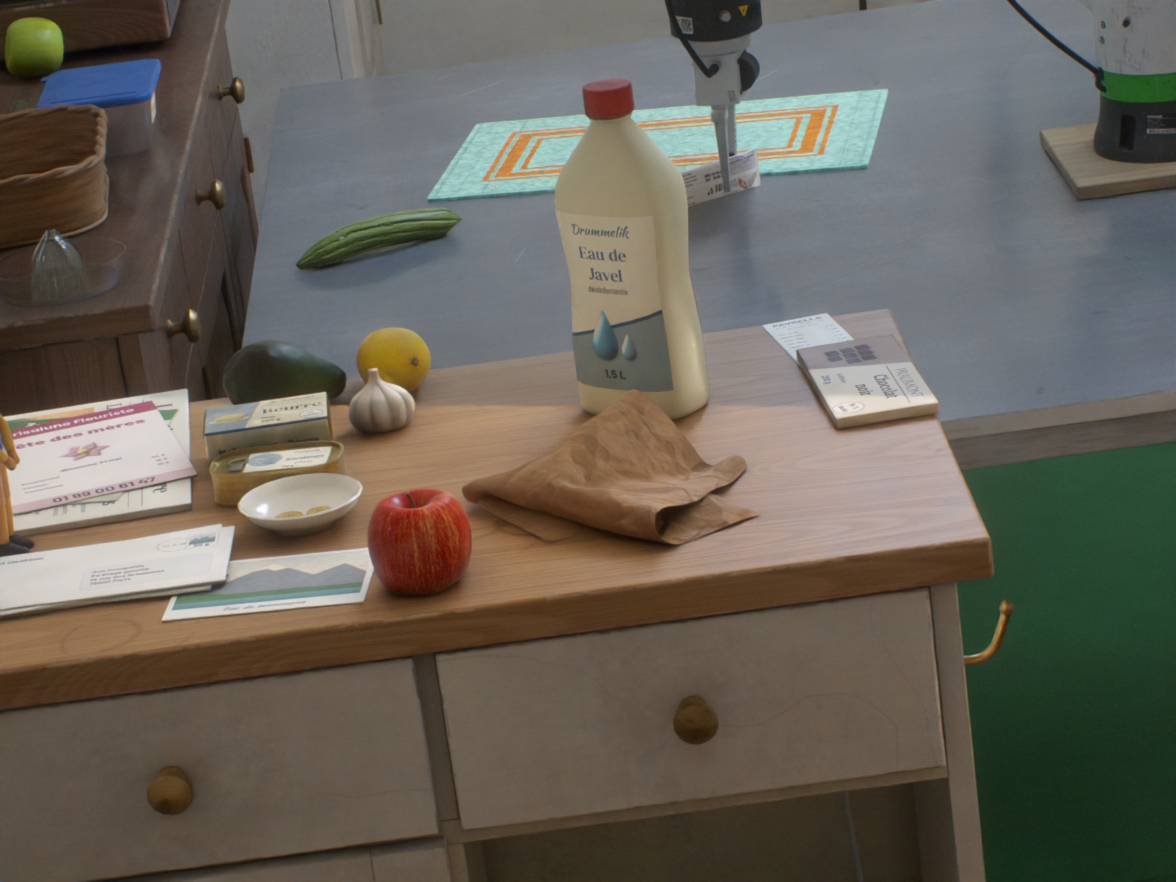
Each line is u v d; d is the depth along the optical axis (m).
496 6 6.619
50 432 2.929
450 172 4.092
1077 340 3.262
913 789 2.884
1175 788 3.441
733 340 2.958
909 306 3.420
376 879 2.545
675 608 2.479
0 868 2.530
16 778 2.507
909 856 2.914
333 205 4.036
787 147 4.009
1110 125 3.749
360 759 2.515
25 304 3.292
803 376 2.848
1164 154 3.713
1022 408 3.108
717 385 2.854
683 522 2.562
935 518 2.519
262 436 2.785
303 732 2.505
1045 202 3.691
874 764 2.535
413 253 3.810
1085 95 4.075
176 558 2.614
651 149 2.738
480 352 3.453
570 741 2.518
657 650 2.497
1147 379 3.138
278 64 5.334
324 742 2.509
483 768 2.522
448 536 2.485
